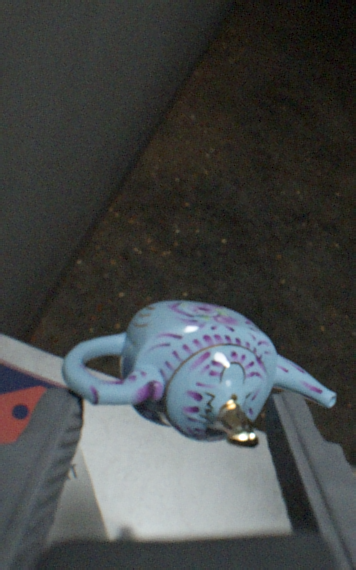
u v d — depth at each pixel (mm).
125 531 56
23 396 392
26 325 1158
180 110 2056
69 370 149
